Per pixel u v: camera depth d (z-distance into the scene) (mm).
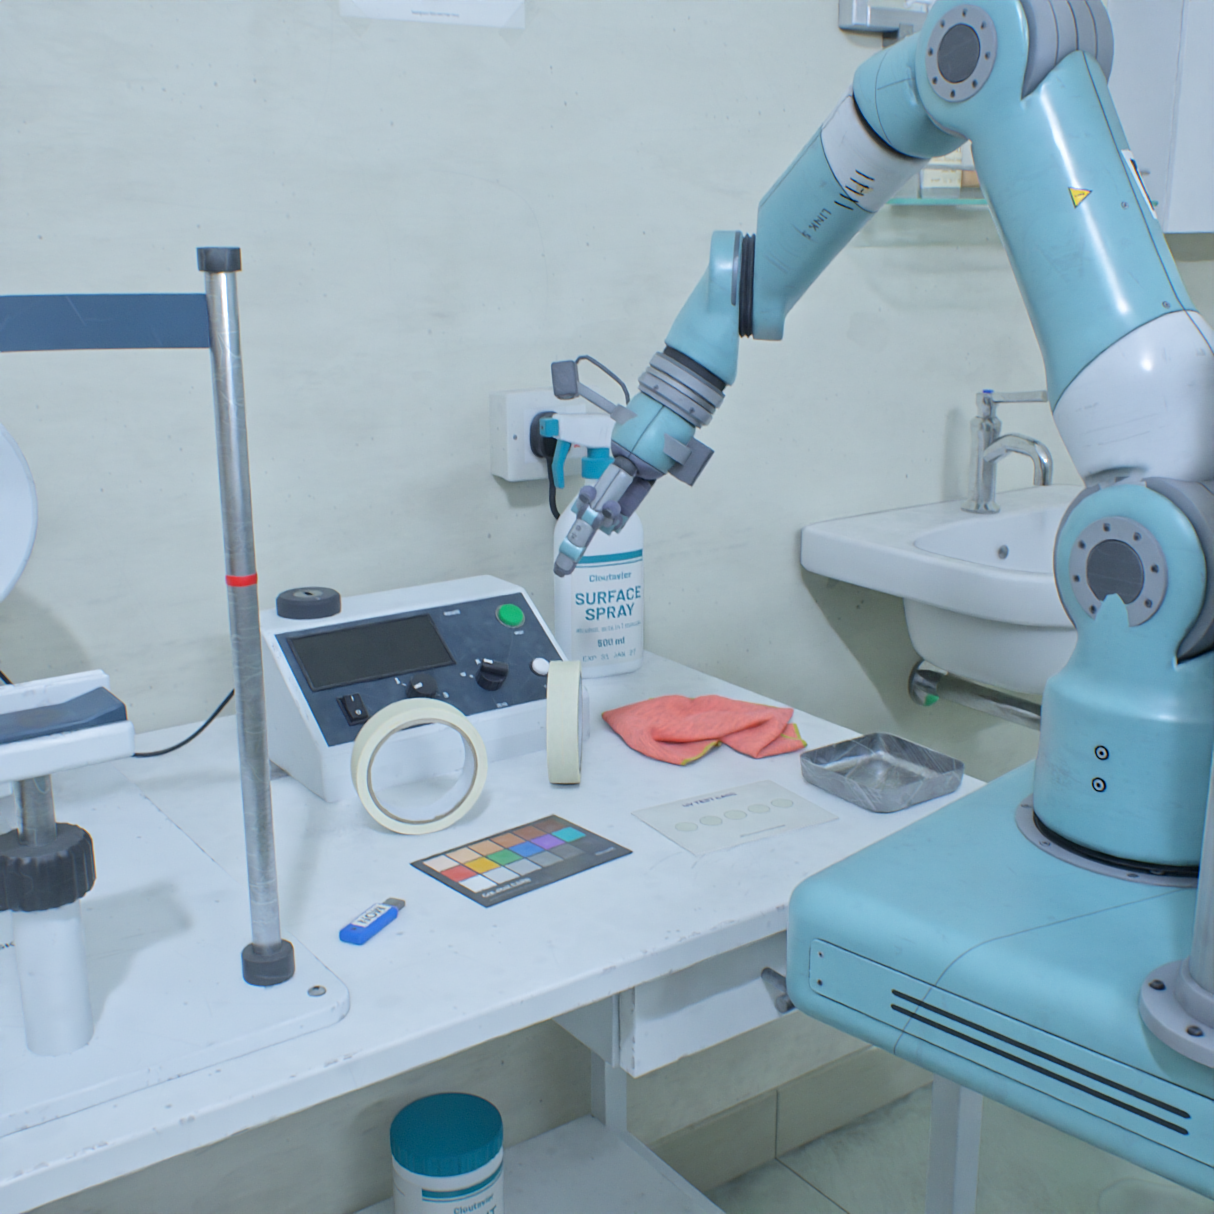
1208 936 610
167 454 1260
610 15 1426
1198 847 757
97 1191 1367
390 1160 1561
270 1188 1479
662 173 1501
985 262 1812
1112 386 749
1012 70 777
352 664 1187
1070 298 769
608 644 1427
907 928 719
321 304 1314
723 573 1665
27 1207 695
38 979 754
